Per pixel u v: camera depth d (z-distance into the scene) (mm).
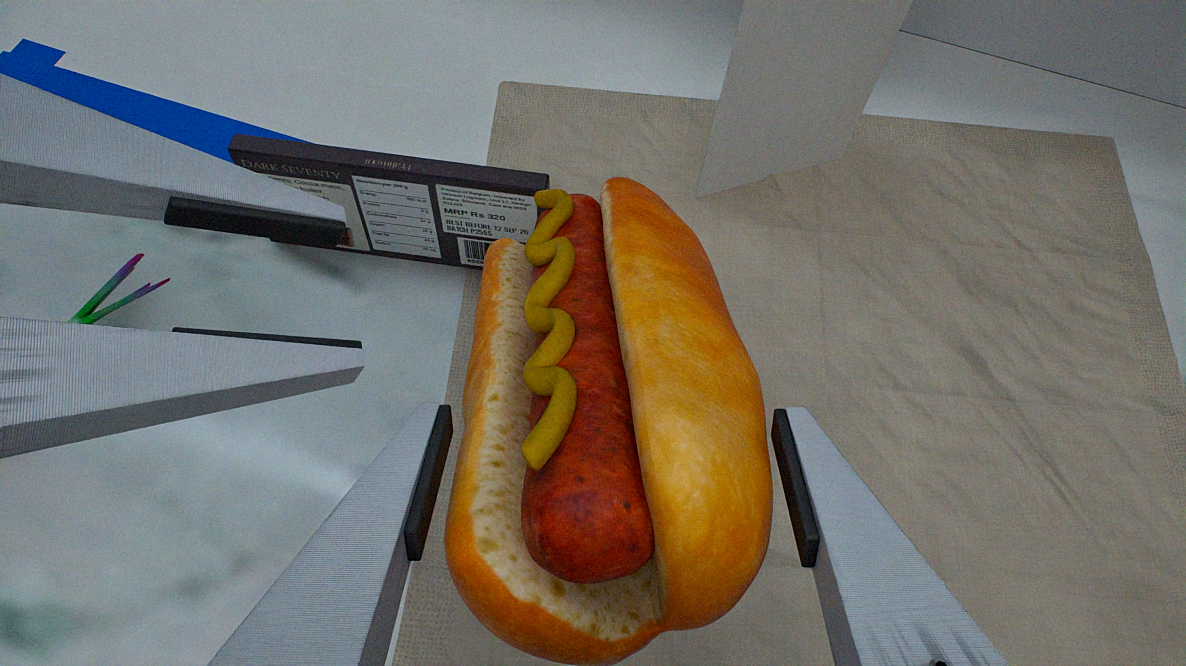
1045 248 518
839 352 479
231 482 428
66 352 131
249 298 479
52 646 388
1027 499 443
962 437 458
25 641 388
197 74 557
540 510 134
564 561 134
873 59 472
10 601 396
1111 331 494
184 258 490
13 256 485
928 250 514
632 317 167
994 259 513
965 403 467
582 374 162
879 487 442
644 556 136
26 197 149
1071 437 461
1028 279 509
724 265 503
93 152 151
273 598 117
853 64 469
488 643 397
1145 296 507
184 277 484
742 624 406
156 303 475
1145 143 567
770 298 494
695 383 149
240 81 556
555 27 593
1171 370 483
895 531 128
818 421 458
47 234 493
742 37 420
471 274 492
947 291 502
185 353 141
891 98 575
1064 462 453
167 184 156
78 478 426
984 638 111
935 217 528
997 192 540
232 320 472
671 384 146
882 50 468
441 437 150
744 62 436
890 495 440
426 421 153
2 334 127
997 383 474
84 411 128
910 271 507
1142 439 462
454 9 597
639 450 137
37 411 124
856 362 476
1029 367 480
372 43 577
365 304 481
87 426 132
